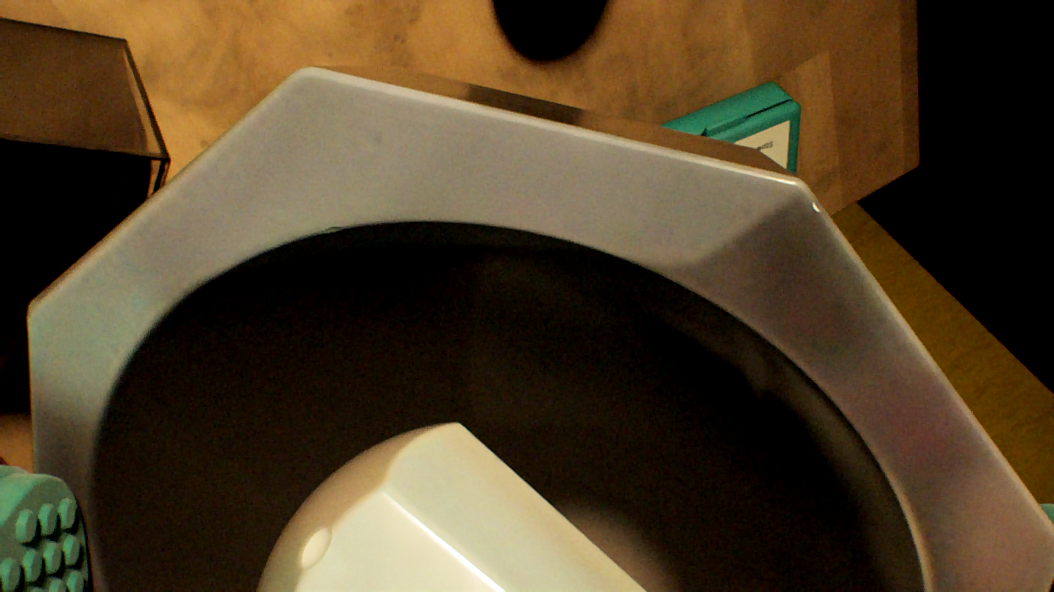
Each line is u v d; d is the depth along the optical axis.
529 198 0.088
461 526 0.100
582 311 0.104
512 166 0.087
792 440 0.102
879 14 0.559
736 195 0.084
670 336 0.101
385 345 0.114
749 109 0.543
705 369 0.103
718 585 0.119
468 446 0.108
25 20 0.382
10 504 0.097
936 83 1.918
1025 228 2.364
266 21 0.421
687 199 0.085
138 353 0.104
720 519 0.116
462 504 0.102
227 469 0.121
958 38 1.865
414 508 0.099
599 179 0.086
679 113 0.545
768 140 0.548
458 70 0.473
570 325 0.107
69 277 0.102
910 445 0.090
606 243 0.089
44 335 0.105
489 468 0.107
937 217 2.193
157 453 0.115
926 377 0.088
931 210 2.168
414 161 0.089
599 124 0.091
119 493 0.115
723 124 0.532
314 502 0.103
